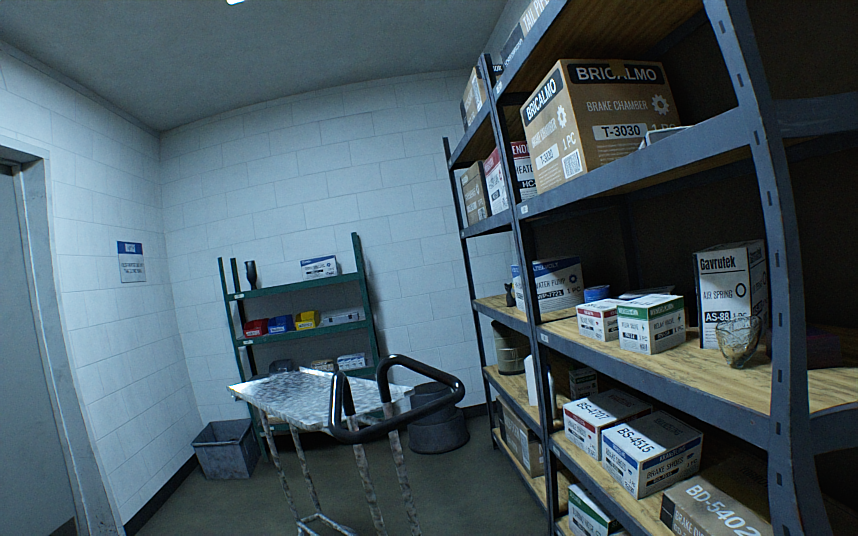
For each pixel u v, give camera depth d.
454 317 3.519
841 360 0.520
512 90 1.583
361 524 2.078
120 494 1.812
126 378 2.292
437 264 3.509
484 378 2.866
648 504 0.935
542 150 1.372
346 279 3.117
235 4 1.879
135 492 1.951
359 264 3.122
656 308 0.938
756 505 0.658
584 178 1.009
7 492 1.437
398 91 3.487
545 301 1.840
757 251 0.773
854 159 0.622
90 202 2.136
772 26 0.714
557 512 1.637
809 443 0.414
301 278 3.421
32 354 1.613
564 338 1.320
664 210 1.406
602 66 1.076
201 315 3.348
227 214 3.370
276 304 3.404
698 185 1.162
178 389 3.058
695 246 1.253
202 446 2.688
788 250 0.409
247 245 3.385
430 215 3.505
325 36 2.561
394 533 1.957
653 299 1.006
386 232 3.477
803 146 0.697
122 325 2.399
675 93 1.171
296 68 2.936
